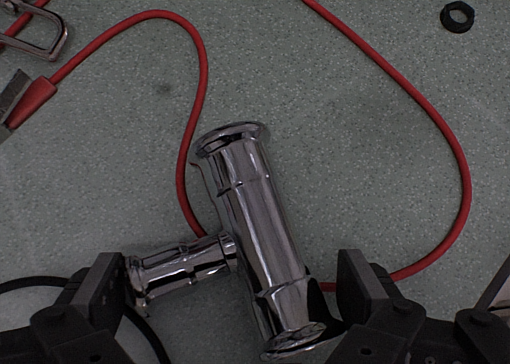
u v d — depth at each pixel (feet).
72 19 0.706
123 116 0.668
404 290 0.621
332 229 0.639
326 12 0.721
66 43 0.677
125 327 0.590
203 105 0.679
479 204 0.660
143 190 0.640
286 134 0.674
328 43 0.719
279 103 0.686
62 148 0.650
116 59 0.692
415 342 0.405
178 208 0.635
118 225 0.625
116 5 0.717
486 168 0.676
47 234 0.616
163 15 0.705
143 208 0.633
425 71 0.714
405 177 0.665
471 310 0.437
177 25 0.713
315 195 0.651
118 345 0.357
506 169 0.677
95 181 0.640
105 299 0.479
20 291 0.595
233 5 0.728
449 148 0.681
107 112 0.668
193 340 0.590
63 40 0.671
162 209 0.634
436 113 0.683
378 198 0.655
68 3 0.713
